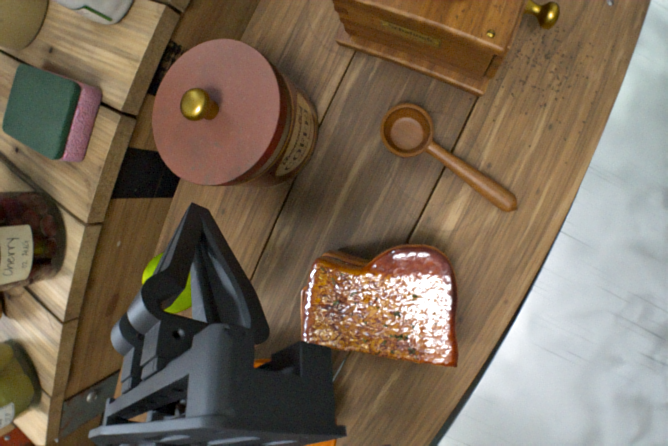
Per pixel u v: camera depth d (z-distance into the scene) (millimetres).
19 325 321
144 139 317
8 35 264
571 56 270
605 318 380
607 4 258
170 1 256
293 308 338
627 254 370
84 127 267
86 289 325
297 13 317
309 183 326
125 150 295
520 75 282
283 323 341
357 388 331
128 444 125
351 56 311
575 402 393
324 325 279
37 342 316
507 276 297
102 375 408
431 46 252
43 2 277
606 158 368
